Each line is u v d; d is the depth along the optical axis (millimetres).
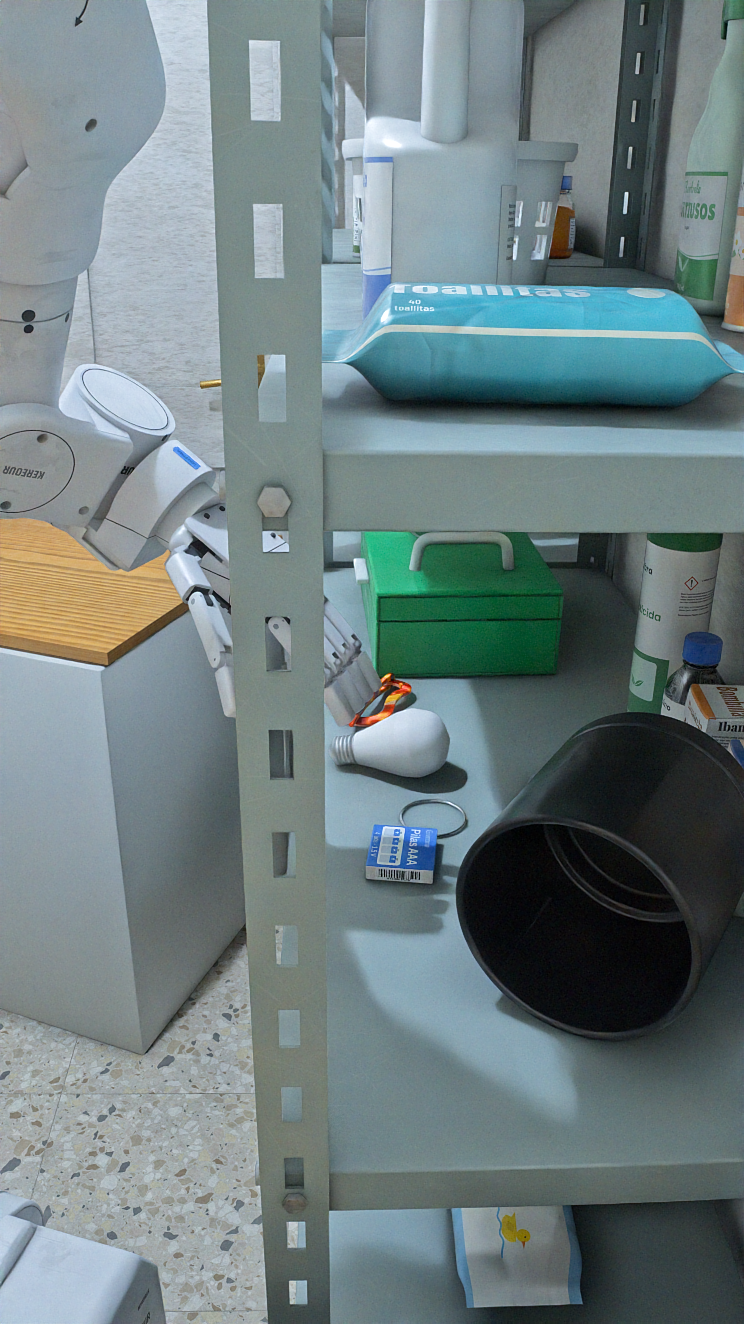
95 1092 1816
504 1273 884
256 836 461
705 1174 564
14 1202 1198
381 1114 589
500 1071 619
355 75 2060
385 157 558
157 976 1898
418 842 810
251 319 372
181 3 2058
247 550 407
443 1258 937
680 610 934
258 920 480
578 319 444
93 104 498
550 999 664
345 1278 918
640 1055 631
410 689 1053
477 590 1072
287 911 478
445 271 572
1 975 1952
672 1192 569
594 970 691
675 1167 561
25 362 618
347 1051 632
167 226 2232
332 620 758
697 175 800
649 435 426
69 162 519
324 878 471
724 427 443
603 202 1477
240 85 341
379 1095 601
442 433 423
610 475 402
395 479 401
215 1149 1713
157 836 1819
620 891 755
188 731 1865
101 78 491
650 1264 932
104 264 2259
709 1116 588
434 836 818
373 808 877
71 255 581
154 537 732
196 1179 1659
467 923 659
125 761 1682
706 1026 653
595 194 1522
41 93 470
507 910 697
